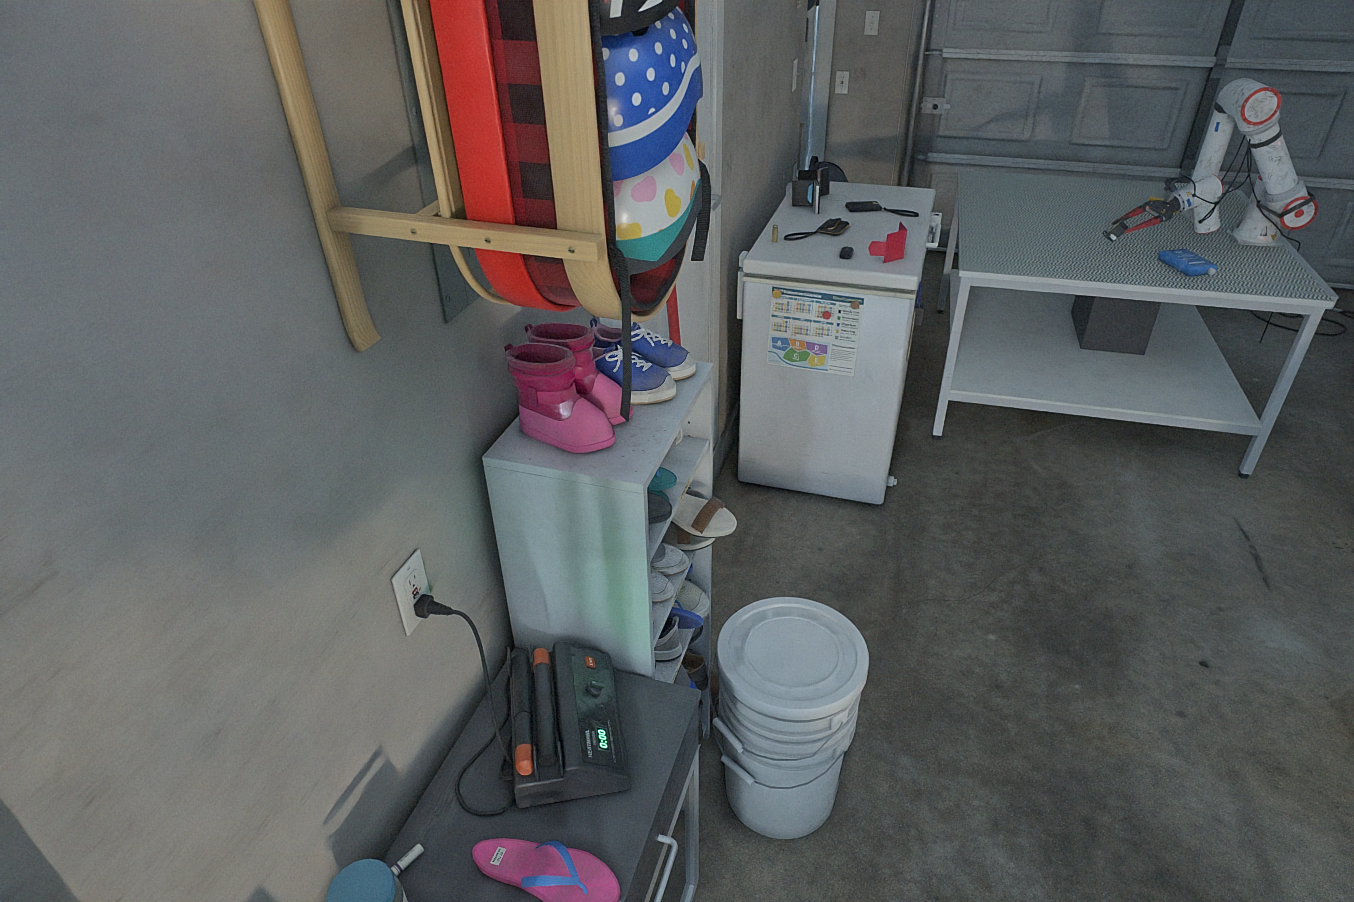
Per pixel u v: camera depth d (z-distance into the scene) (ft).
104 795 2.601
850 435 9.357
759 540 9.369
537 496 4.471
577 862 3.992
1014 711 7.411
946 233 16.326
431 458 4.106
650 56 2.724
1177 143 14.388
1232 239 10.390
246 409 2.913
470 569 4.672
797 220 9.570
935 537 9.370
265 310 2.926
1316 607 8.403
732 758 6.238
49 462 2.269
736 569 8.982
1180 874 6.187
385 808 4.202
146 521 2.593
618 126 2.752
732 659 5.869
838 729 5.653
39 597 2.301
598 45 2.543
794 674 5.751
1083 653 7.950
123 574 2.544
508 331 4.665
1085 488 10.078
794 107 11.736
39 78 2.091
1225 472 10.306
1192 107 14.048
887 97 15.372
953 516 9.673
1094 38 13.938
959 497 9.966
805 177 10.154
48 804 2.424
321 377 3.255
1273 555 9.048
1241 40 13.378
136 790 2.715
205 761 2.985
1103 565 8.955
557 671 4.654
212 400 2.765
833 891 6.119
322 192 3.041
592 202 2.780
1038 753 7.054
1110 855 6.314
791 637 6.032
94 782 2.560
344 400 3.408
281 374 3.047
